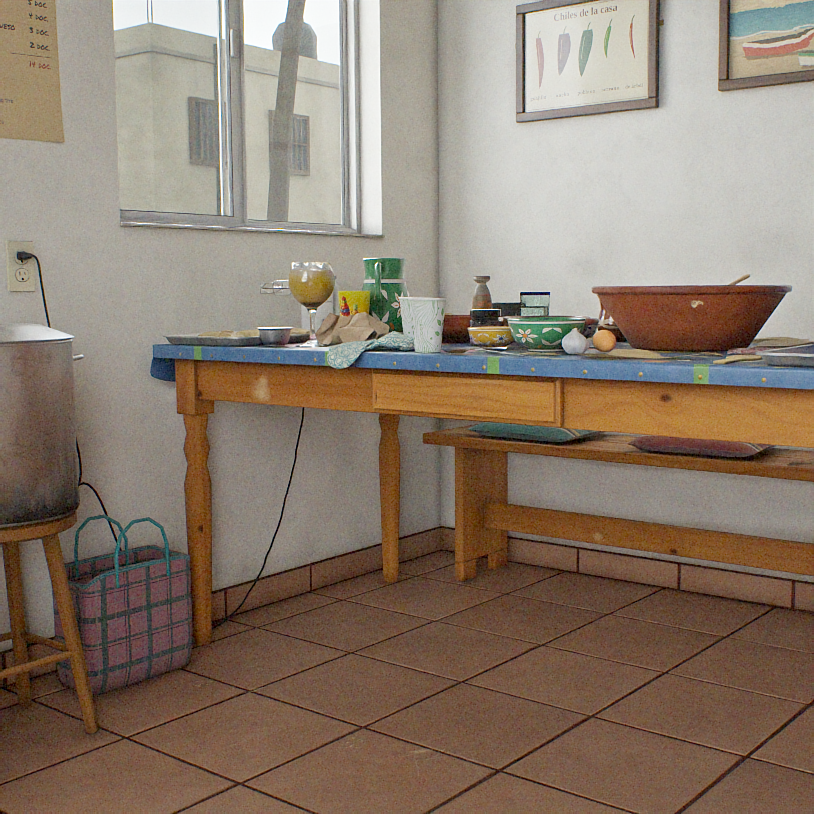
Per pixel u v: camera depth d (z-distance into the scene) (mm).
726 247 3134
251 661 2716
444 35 3653
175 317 2879
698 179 3166
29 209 2527
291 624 3014
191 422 2770
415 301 2282
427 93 3645
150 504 2852
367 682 2565
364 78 3492
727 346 2262
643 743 2206
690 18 3136
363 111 3506
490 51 3551
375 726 2305
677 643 2823
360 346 2359
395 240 3561
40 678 2602
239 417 3077
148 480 2842
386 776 2069
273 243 3138
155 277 2820
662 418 1996
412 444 3695
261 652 2783
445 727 2297
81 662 2257
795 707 2382
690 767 2093
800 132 2979
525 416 2148
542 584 3397
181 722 2336
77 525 2681
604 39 3295
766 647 2781
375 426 3539
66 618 2240
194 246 2914
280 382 2573
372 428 3528
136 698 2474
